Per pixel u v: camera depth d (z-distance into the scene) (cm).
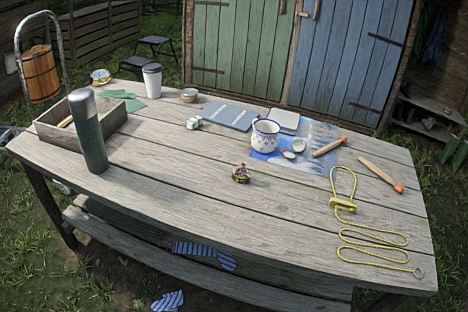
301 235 65.0
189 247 112.9
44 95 260.3
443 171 211.4
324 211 71.6
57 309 100.3
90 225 115.6
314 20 191.8
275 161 86.8
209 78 263.8
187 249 112.0
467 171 208.0
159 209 68.5
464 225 153.4
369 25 179.9
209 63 253.6
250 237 63.9
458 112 235.6
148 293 117.9
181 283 124.4
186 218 67.0
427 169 211.5
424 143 248.7
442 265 129.8
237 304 117.8
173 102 113.2
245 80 252.8
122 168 80.4
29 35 252.2
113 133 93.2
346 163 89.0
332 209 72.2
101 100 97.5
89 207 117.0
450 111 217.9
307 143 96.1
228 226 66.1
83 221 116.8
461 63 206.1
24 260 116.7
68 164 78.5
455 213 167.1
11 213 140.0
